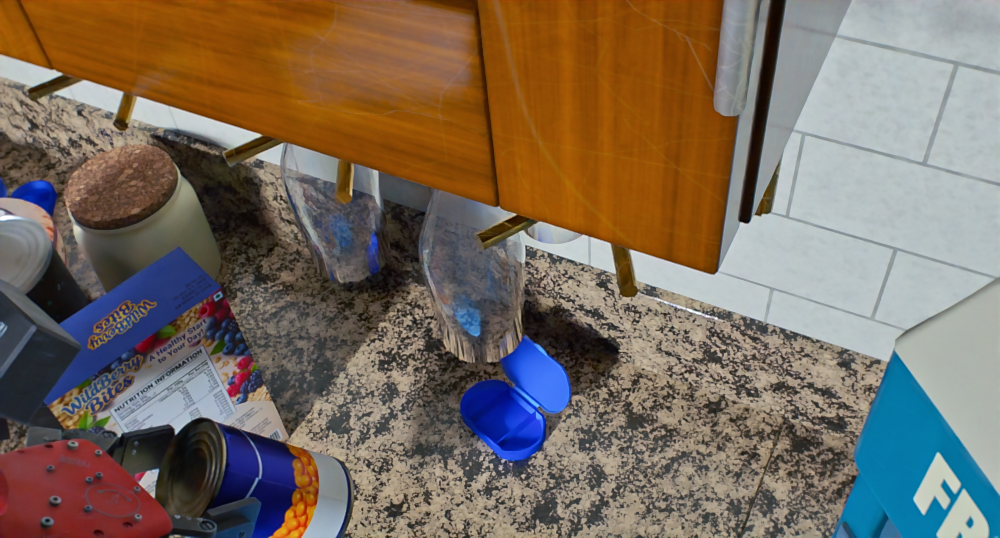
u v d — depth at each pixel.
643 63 0.203
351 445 0.818
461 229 0.836
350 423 0.833
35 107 1.040
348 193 0.326
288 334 0.904
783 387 0.771
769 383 0.776
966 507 0.245
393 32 0.232
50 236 0.898
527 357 0.812
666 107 0.208
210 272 0.936
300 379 0.868
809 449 0.779
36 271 0.706
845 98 0.569
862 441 0.295
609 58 0.206
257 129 0.289
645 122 0.214
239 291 0.945
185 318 0.668
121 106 0.368
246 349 0.730
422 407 0.838
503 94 0.229
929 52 0.521
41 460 0.536
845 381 0.730
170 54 0.283
